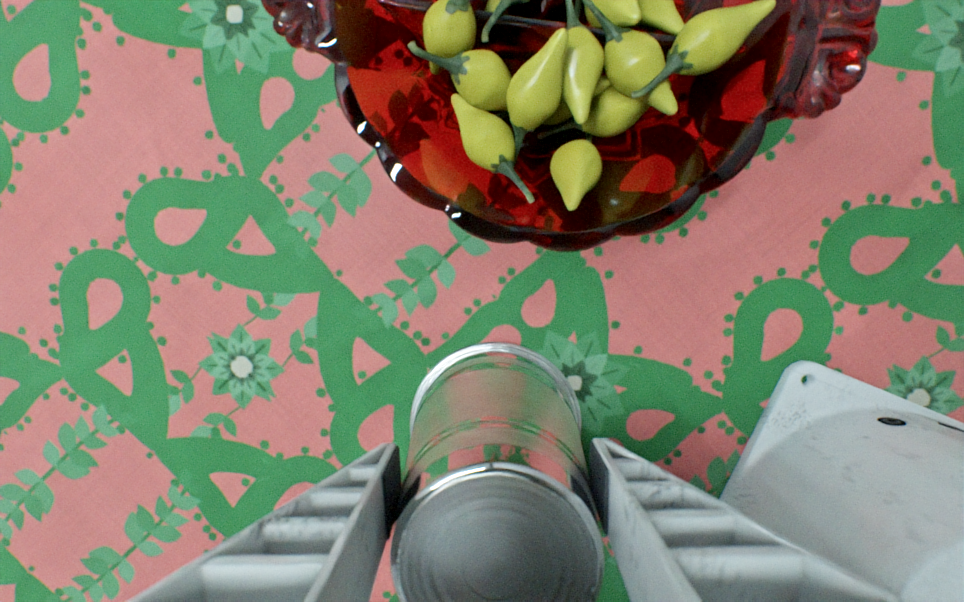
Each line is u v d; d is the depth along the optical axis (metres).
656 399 0.191
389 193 0.184
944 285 0.182
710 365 0.189
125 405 0.198
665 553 0.081
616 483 0.108
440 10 0.136
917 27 0.172
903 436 0.157
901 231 0.180
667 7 0.151
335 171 0.184
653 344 0.188
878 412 0.178
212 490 0.202
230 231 0.188
